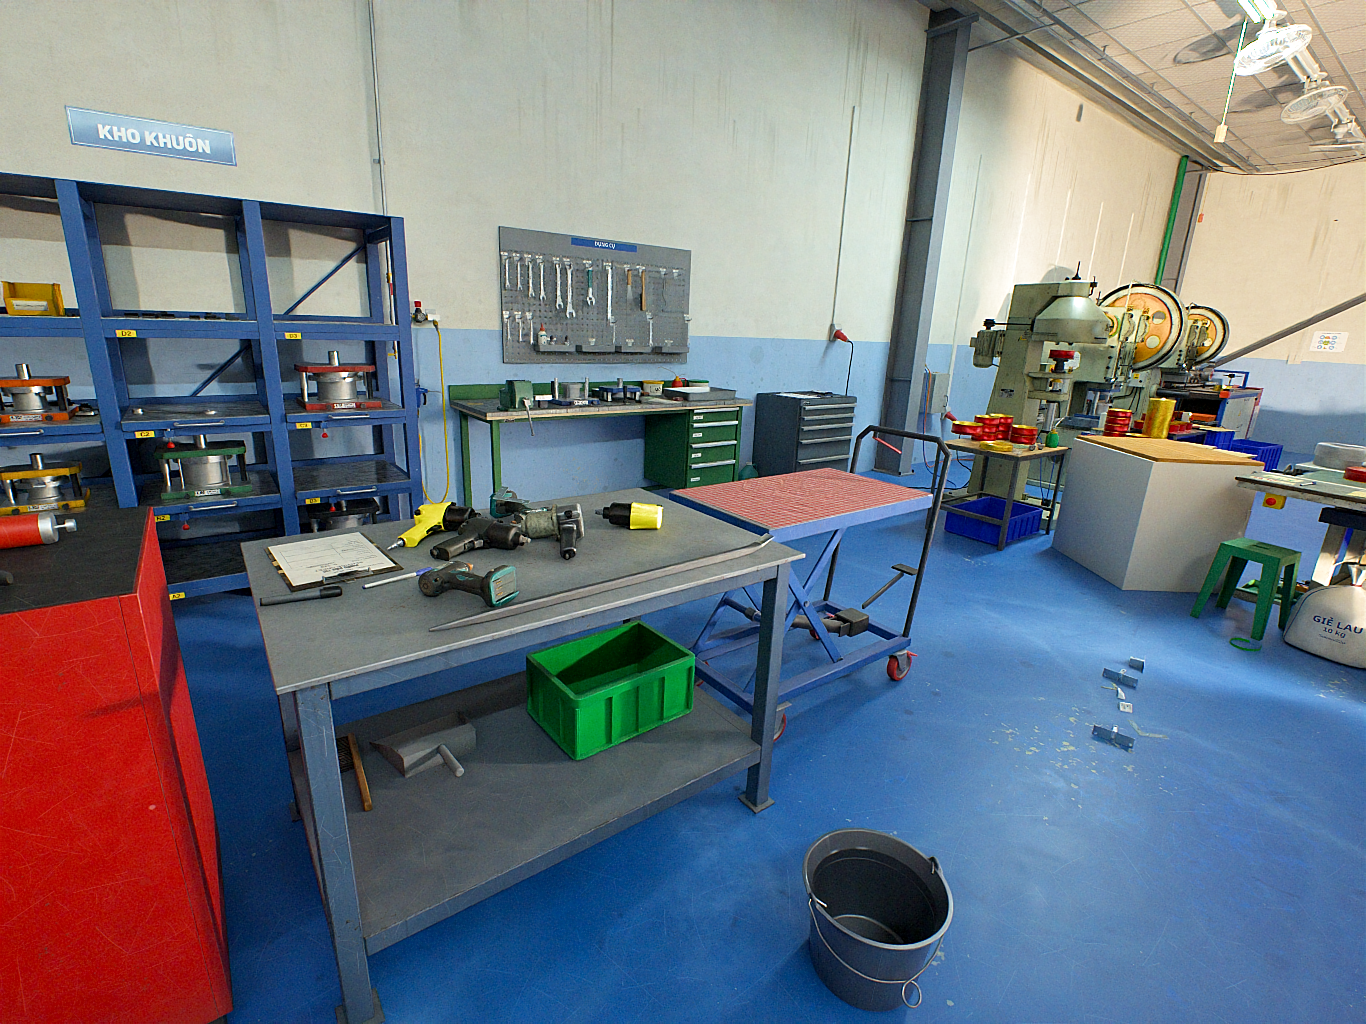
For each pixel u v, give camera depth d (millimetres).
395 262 2968
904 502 2258
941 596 3474
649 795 1603
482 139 3611
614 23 3893
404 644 1125
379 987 1322
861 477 2585
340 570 1426
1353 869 1711
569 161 3942
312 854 1383
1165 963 1435
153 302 2931
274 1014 1257
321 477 3204
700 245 4675
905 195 5893
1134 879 1666
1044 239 7590
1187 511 3527
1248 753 2207
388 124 3318
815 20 4792
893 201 5814
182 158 2862
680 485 4456
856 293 5819
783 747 2159
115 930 1033
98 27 2599
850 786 1984
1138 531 3565
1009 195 6919
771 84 4698
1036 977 1397
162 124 2793
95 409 2677
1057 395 4791
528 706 1902
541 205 3906
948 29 5385
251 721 2170
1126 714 2423
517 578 1435
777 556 1643
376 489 3108
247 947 1390
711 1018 1292
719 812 1856
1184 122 7187
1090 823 1860
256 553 1516
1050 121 7055
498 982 1345
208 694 2311
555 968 1381
